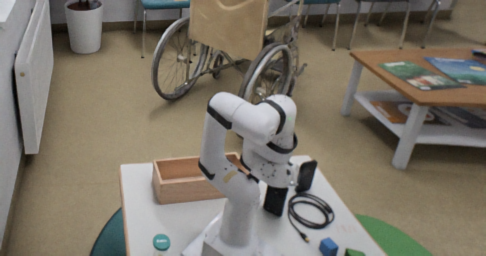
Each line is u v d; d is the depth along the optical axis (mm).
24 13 2370
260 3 2111
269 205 1237
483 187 2057
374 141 2312
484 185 2069
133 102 2733
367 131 2396
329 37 3638
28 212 1902
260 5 2116
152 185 1368
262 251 1111
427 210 1897
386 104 2340
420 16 3958
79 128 2483
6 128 1804
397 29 3770
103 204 1938
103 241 1743
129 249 1144
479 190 2037
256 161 1085
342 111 2548
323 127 2444
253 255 1042
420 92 1984
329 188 1334
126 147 2313
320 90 2828
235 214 1001
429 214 1879
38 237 1773
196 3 2432
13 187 1910
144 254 1129
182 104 2702
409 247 1396
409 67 2203
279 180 1039
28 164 2202
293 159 1468
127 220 1238
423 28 3779
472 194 2010
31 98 1951
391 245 1394
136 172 1425
